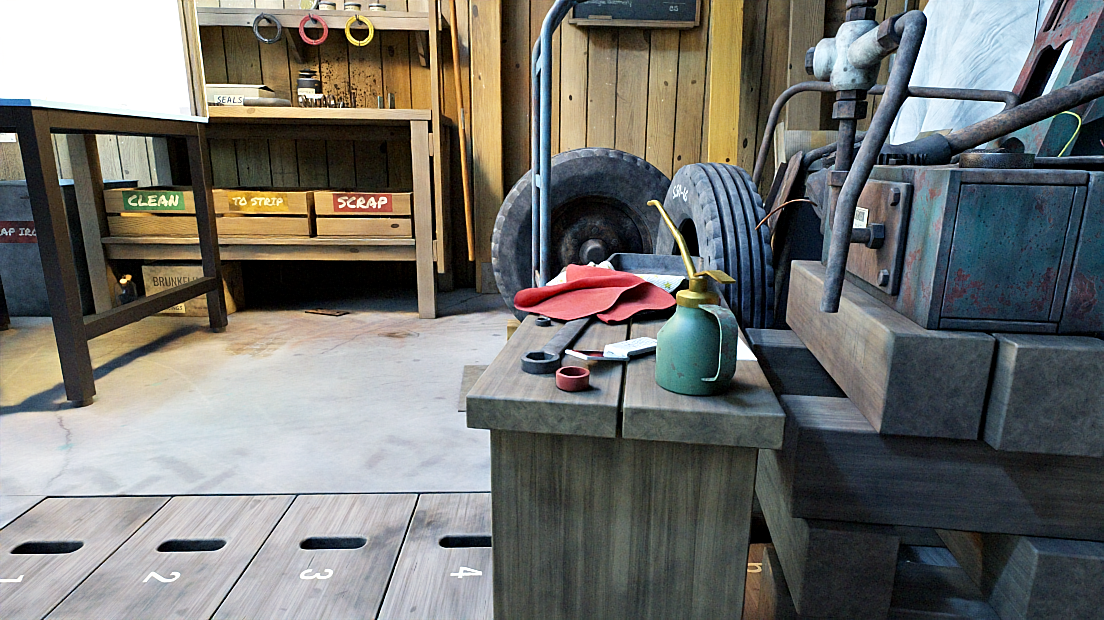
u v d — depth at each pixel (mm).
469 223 2604
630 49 3063
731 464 613
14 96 2257
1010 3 1901
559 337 763
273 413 1686
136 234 2559
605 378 649
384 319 2654
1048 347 660
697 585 650
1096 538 739
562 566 666
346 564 1073
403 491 1306
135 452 1458
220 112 2435
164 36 2221
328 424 1622
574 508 647
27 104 1510
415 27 2791
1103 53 1411
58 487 1303
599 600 670
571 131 3144
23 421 1616
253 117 2454
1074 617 734
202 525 1179
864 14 760
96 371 1987
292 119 2566
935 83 2215
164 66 2244
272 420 1642
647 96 3135
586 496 642
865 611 777
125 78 2251
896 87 648
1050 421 677
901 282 788
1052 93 1140
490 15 2870
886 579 763
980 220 682
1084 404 668
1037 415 677
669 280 988
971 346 693
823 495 768
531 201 2071
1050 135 1457
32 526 1169
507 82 3075
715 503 625
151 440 1520
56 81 2248
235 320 2608
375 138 3034
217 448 1483
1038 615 739
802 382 1087
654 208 2100
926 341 698
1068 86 1135
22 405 1717
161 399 1771
